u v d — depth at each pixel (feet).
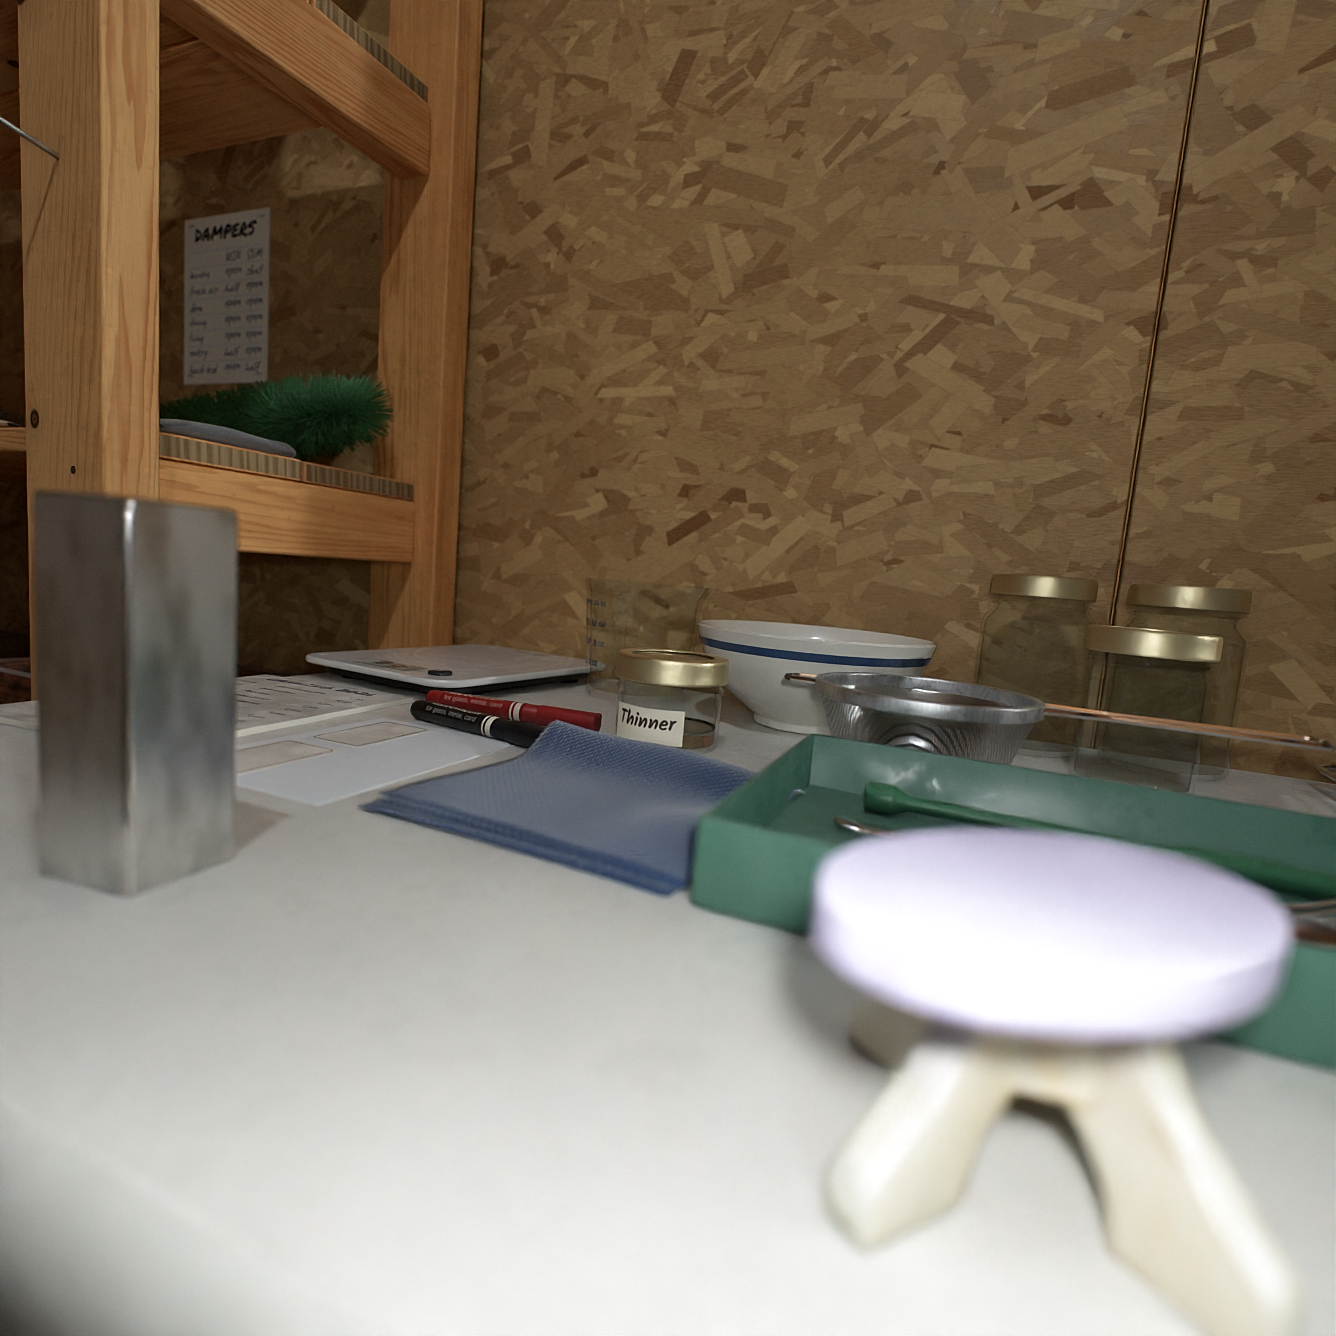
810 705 1.742
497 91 2.563
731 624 2.134
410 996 0.619
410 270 2.562
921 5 2.036
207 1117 0.472
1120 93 1.877
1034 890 0.455
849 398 2.190
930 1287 0.397
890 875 0.455
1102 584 1.976
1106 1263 0.420
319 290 2.938
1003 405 2.034
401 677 1.883
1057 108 1.932
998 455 2.048
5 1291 0.455
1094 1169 0.490
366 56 2.217
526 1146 0.470
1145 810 1.129
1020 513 2.038
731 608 2.380
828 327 2.197
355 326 2.882
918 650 1.718
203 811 0.813
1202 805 1.101
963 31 2.002
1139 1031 0.360
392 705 1.770
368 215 2.817
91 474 1.660
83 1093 0.484
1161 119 1.849
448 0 2.421
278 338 3.041
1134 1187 0.412
